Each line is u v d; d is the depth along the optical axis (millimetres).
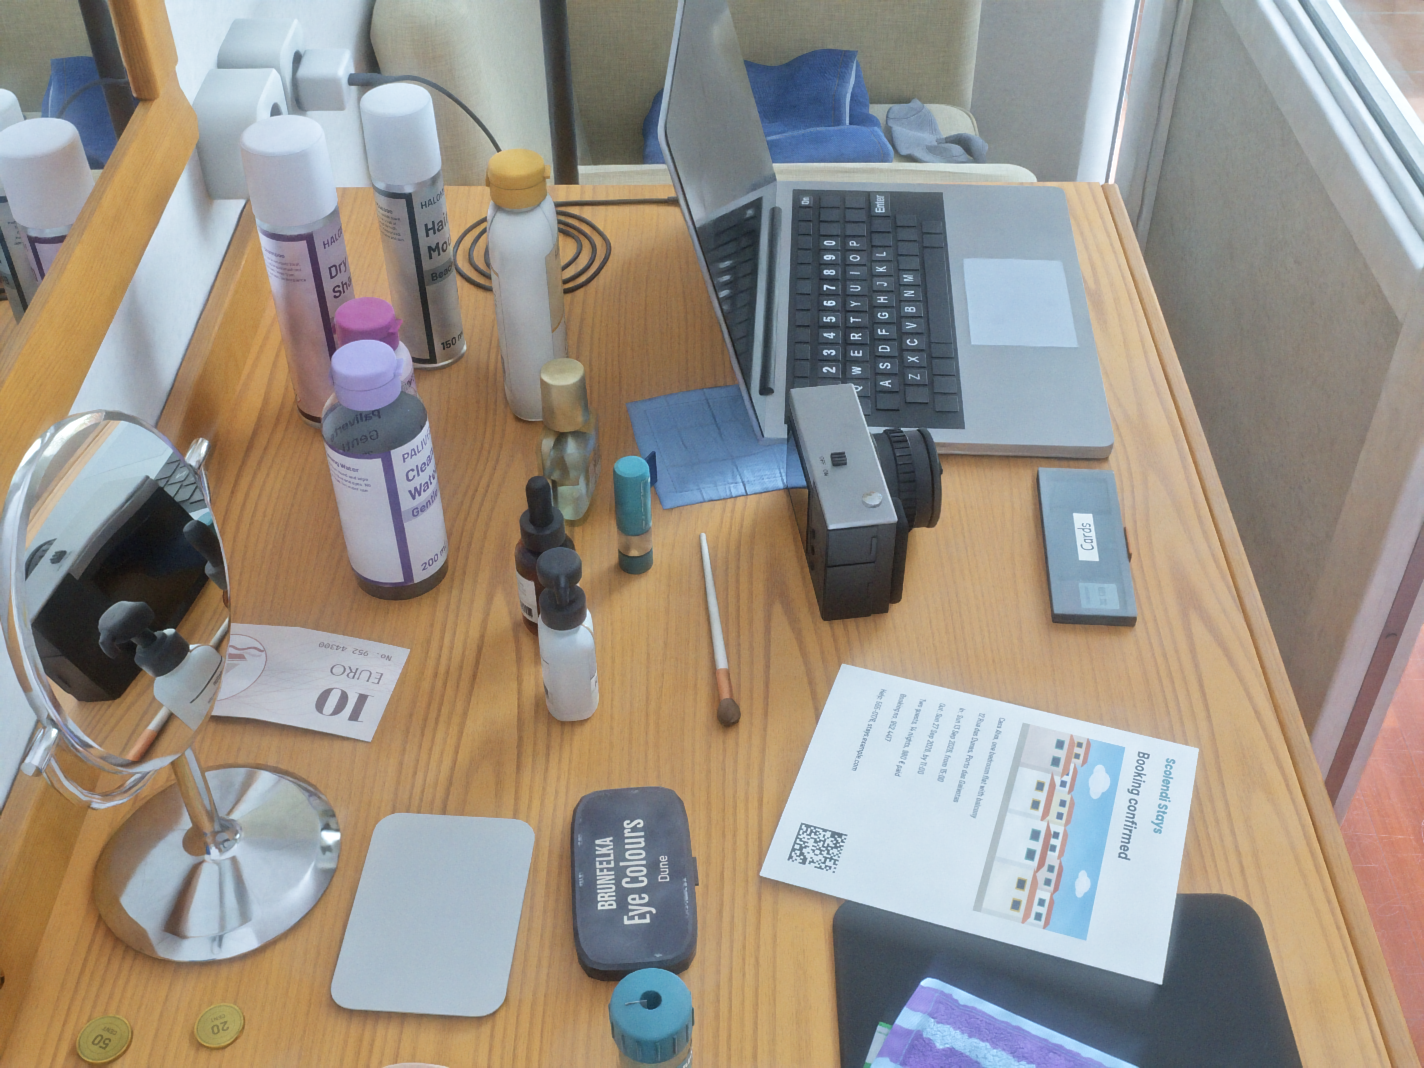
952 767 833
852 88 1933
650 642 905
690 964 751
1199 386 1958
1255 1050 715
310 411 1041
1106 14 2100
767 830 810
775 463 1014
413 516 892
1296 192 1627
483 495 998
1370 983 742
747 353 1008
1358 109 1447
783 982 746
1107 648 898
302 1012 737
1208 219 1911
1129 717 861
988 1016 720
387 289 1163
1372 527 1380
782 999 740
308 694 873
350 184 1480
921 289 1135
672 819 799
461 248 1202
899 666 890
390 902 776
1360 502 1404
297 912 769
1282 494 1682
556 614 815
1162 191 2100
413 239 1025
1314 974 746
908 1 1980
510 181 951
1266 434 1727
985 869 785
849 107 1920
